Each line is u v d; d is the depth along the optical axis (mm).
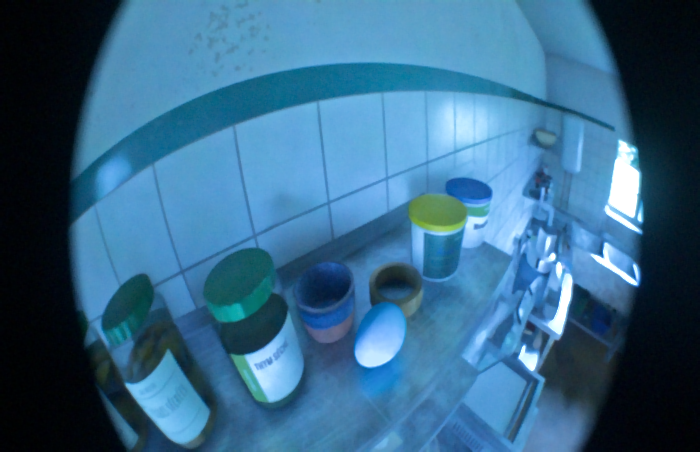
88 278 145
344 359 280
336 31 341
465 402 703
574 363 1257
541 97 1526
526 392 617
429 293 356
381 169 478
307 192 392
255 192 337
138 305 121
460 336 276
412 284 371
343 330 284
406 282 385
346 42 358
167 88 207
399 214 536
